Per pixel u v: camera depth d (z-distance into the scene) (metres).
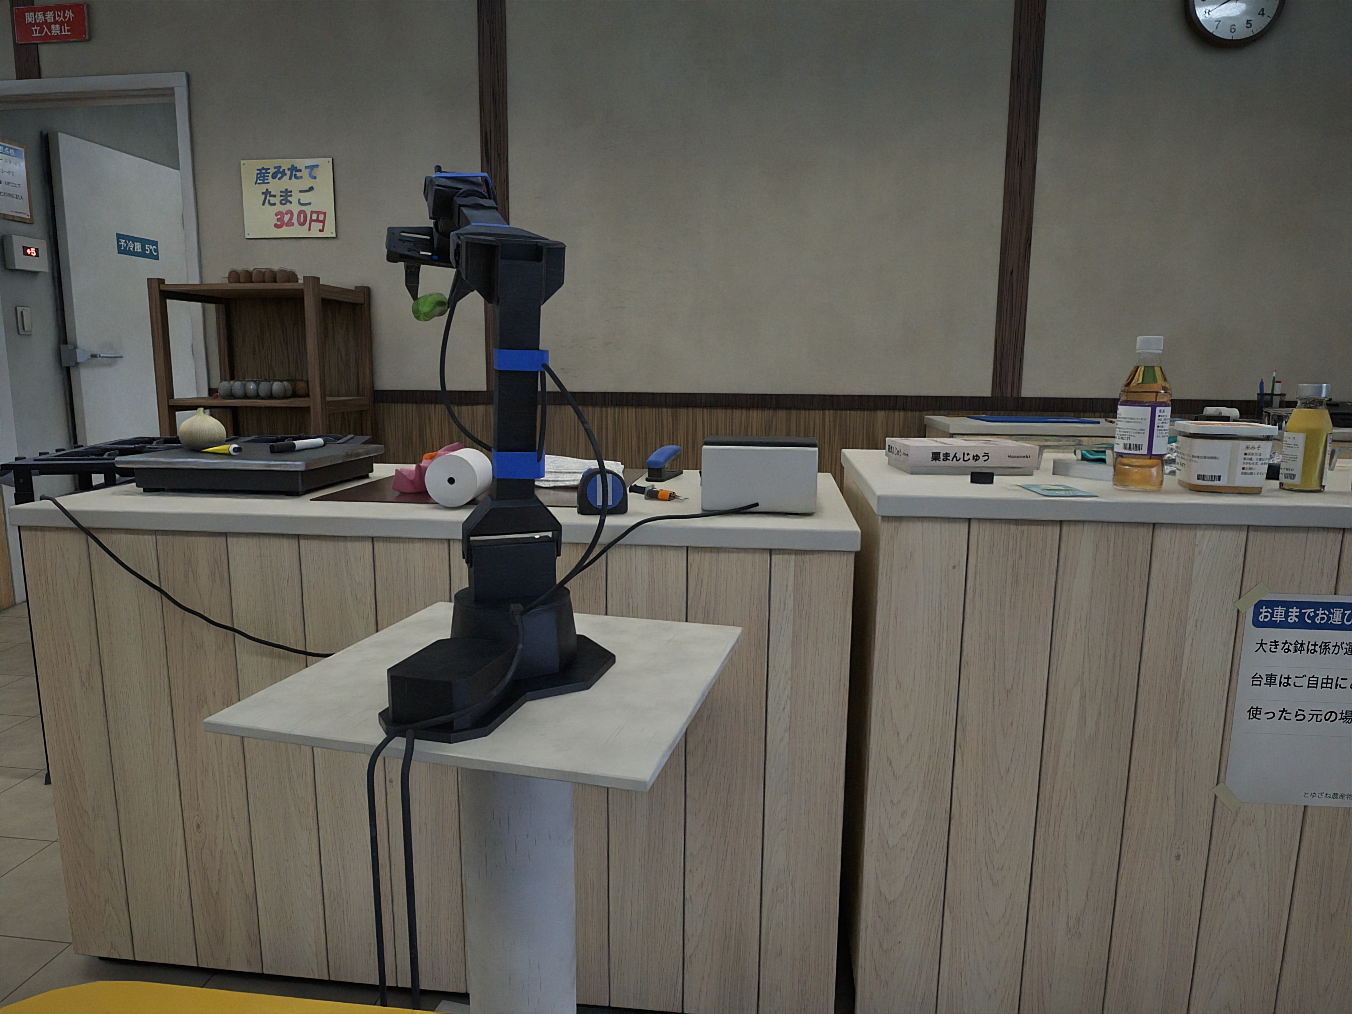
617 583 1.239
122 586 1.329
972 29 2.865
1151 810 1.206
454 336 3.227
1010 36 2.856
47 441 3.970
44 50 3.226
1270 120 2.809
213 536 1.298
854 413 3.111
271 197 3.212
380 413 3.307
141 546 1.314
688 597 1.231
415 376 3.269
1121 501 1.133
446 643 0.859
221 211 3.250
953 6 2.860
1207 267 2.902
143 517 1.293
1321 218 2.838
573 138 3.065
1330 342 2.896
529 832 0.924
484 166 3.111
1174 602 1.157
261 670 1.325
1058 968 1.259
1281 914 1.209
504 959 0.945
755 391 3.137
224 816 1.375
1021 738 1.210
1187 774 1.192
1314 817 1.182
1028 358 3.014
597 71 3.019
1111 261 2.933
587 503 1.273
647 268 3.109
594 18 2.992
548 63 3.033
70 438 4.098
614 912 1.324
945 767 1.229
